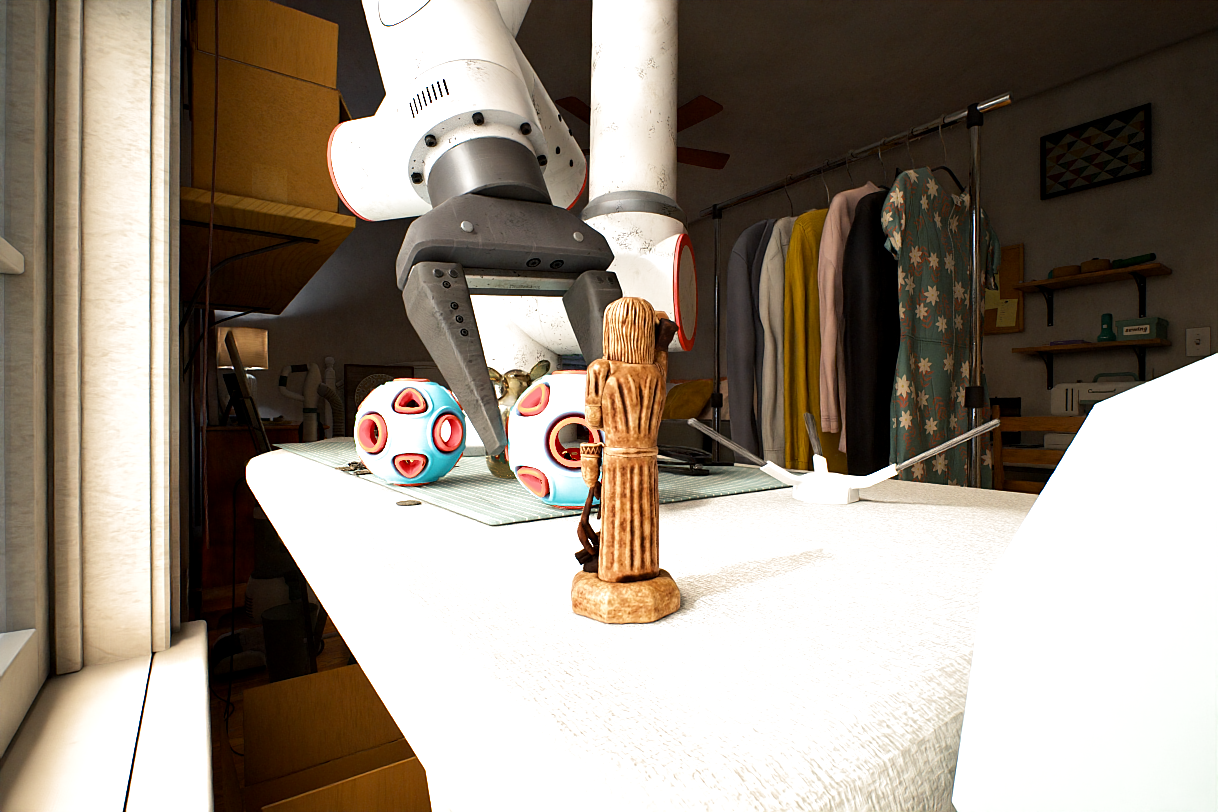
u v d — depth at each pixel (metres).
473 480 0.372
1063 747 0.065
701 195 4.127
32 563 0.469
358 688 1.065
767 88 2.736
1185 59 2.342
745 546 0.203
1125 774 0.061
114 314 0.535
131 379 0.543
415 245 0.260
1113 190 2.537
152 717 0.439
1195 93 2.319
